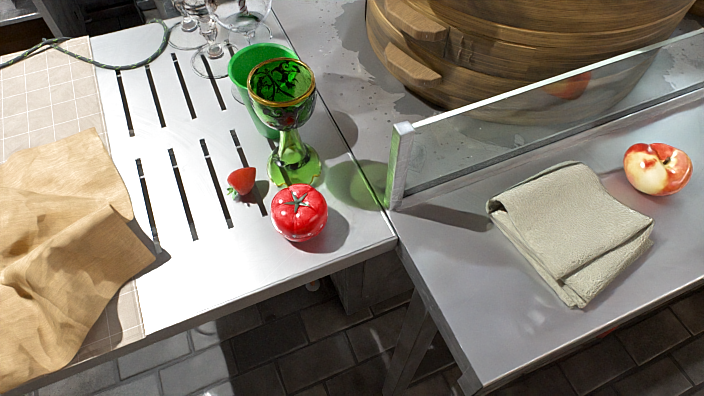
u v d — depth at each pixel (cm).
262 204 73.8
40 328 46.6
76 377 125.6
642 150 55.9
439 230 54.1
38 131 61.9
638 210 55.9
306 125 63.1
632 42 53.5
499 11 50.5
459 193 57.1
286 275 50.8
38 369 43.7
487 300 49.4
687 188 57.8
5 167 58.2
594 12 48.7
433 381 125.8
